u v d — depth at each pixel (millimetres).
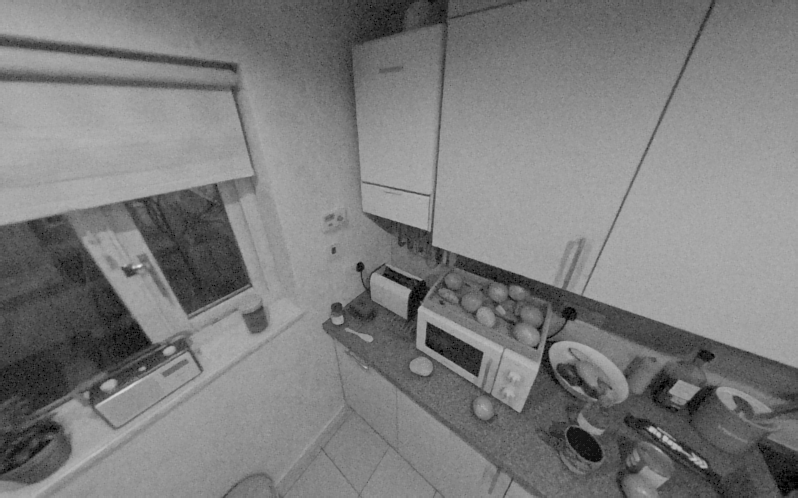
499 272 1187
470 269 1286
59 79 510
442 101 742
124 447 722
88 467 668
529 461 758
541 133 618
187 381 831
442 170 827
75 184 567
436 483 1210
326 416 1543
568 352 1041
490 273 1220
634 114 507
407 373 1020
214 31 634
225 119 757
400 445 1317
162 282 837
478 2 598
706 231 505
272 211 942
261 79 749
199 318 962
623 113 517
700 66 437
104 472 700
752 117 423
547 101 587
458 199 830
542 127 612
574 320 1041
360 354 1111
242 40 685
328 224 1090
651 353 918
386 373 1022
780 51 386
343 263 1280
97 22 490
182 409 826
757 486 700
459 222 860
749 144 435
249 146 859
